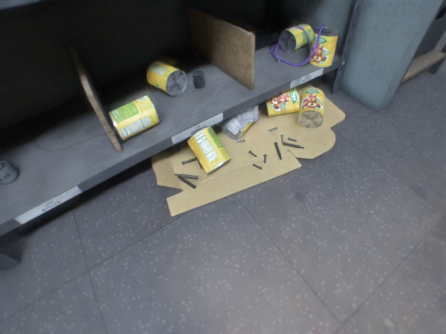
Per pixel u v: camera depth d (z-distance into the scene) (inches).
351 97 34.12
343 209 22.95
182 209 23.94
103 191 26.44
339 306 17.64
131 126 21.73
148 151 22.70
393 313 16.91
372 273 18.93
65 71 27.20
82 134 24.51
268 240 21.65
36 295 19.53
